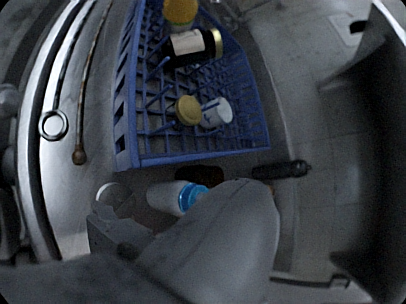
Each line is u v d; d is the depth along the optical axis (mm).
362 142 327
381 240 188
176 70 294
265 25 526
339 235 371
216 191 61
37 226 69
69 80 130
